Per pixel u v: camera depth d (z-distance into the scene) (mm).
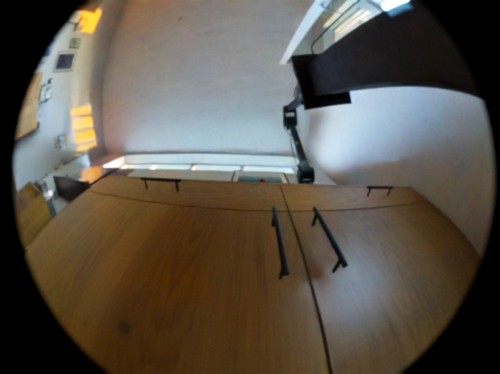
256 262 230
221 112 2461
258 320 137
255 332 120
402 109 616
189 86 2247
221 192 447
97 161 2216
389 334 62
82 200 295
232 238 280
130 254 196
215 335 111
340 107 1479
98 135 2281
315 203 408
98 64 1473
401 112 633
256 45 1974
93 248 168
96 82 1685
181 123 2511
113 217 273
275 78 2228
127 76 1994
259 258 238
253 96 2359
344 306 139
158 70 2055
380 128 889
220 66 2128
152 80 2125
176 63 2040
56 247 95
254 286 187
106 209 294
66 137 1237
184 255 227
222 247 256
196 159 2635
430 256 149
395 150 748
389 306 108
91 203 297
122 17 1120
